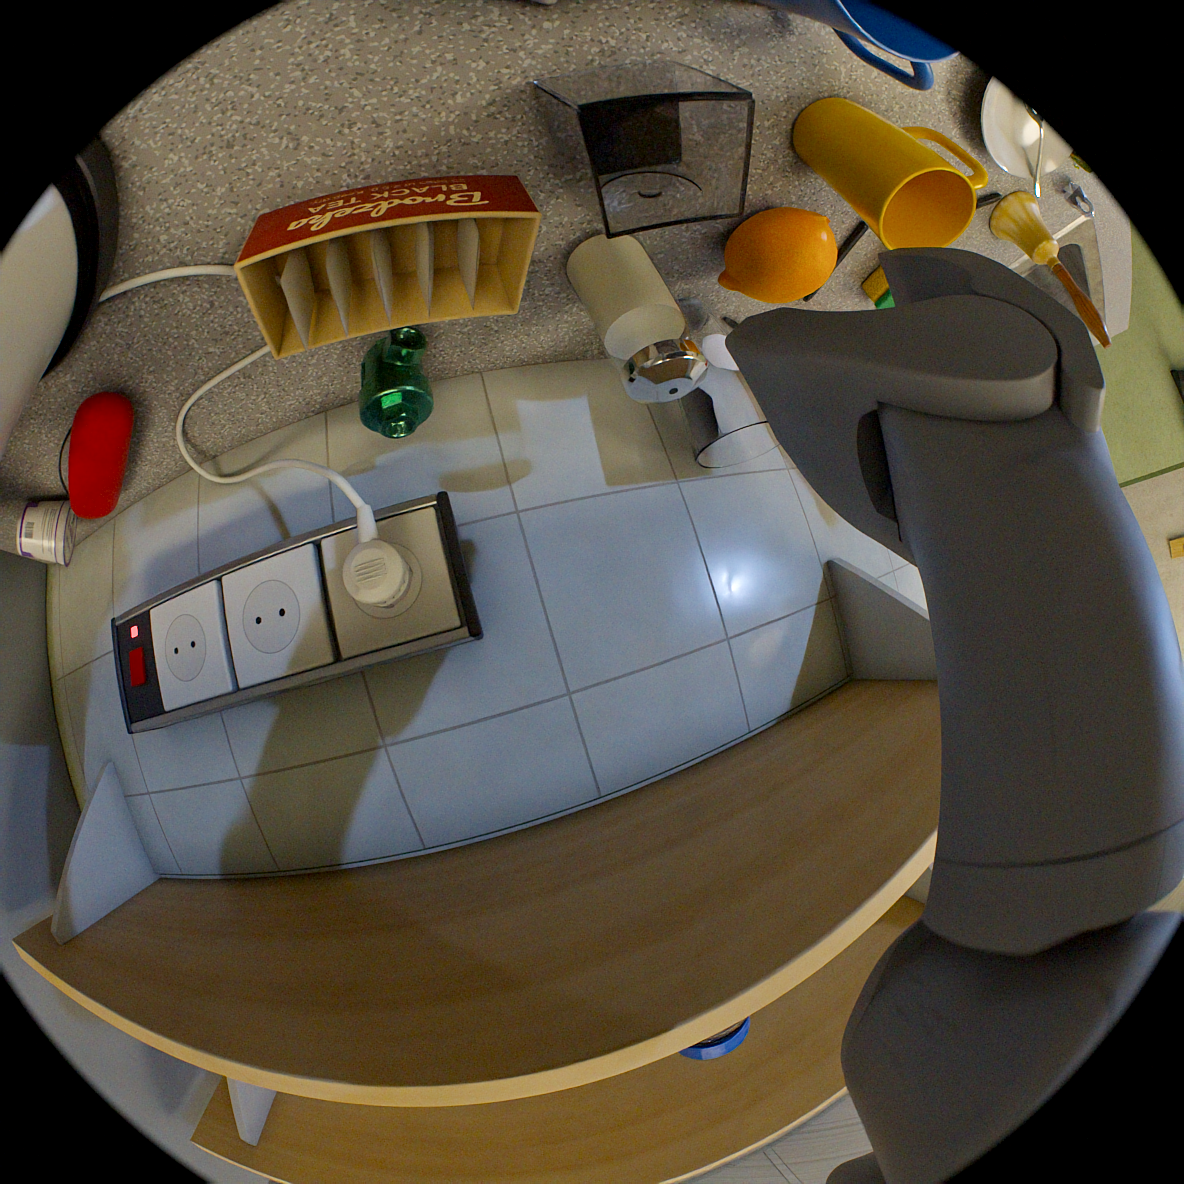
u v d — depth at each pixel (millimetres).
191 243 67
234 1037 50
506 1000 107
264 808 233
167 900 148
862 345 61
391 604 223
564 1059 73
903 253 64
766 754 285
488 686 287
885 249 174
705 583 334
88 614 192
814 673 352
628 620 315
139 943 78
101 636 197
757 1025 212
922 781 152
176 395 159
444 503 244
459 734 278
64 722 162
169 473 225
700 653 325
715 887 154
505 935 154
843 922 97
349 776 255
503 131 91
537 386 322
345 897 201
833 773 212
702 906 144
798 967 91
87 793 161
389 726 267
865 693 314
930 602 65
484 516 300
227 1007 68
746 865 162
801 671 348
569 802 289
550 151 111
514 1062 73
